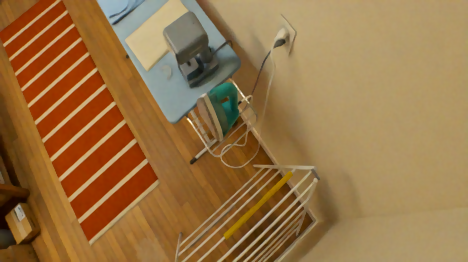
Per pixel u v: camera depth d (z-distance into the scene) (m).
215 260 1.774
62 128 2.000
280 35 0.867
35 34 2.211
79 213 1.847
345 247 1.015
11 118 2.030
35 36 2.206
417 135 0.612
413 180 0.707
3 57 2.168
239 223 1.064
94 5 2.270
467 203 0.574
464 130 0.490
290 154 1.529
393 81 0.595
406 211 0.811
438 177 0.616
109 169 1.922
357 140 0.861
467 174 0.535
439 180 0.618
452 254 0.507
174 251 1.790
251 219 1.835
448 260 0.503
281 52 0.994
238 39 1.279
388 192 0.851
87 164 1.931
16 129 2.007
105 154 1.948
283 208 1.850
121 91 2.069
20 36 2.211
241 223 1.066
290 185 1.843
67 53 2.156
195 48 0.936
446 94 0.487
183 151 1.952
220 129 0.999
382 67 0.604
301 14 0.766
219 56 1.171
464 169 0.536
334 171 1.140
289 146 1.472
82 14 2.251
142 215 1.848
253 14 1.017
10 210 1.855
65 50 2.163
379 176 0.852
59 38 2.194
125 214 1.848
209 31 1.201
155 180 1.901
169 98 1.128
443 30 0.429
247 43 1.215
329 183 1.257
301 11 0.759
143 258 1.779
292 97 1.118
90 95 2.061
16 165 1.937
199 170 1.919
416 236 0.665
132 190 1.885
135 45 1.186
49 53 2.161
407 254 0.636
